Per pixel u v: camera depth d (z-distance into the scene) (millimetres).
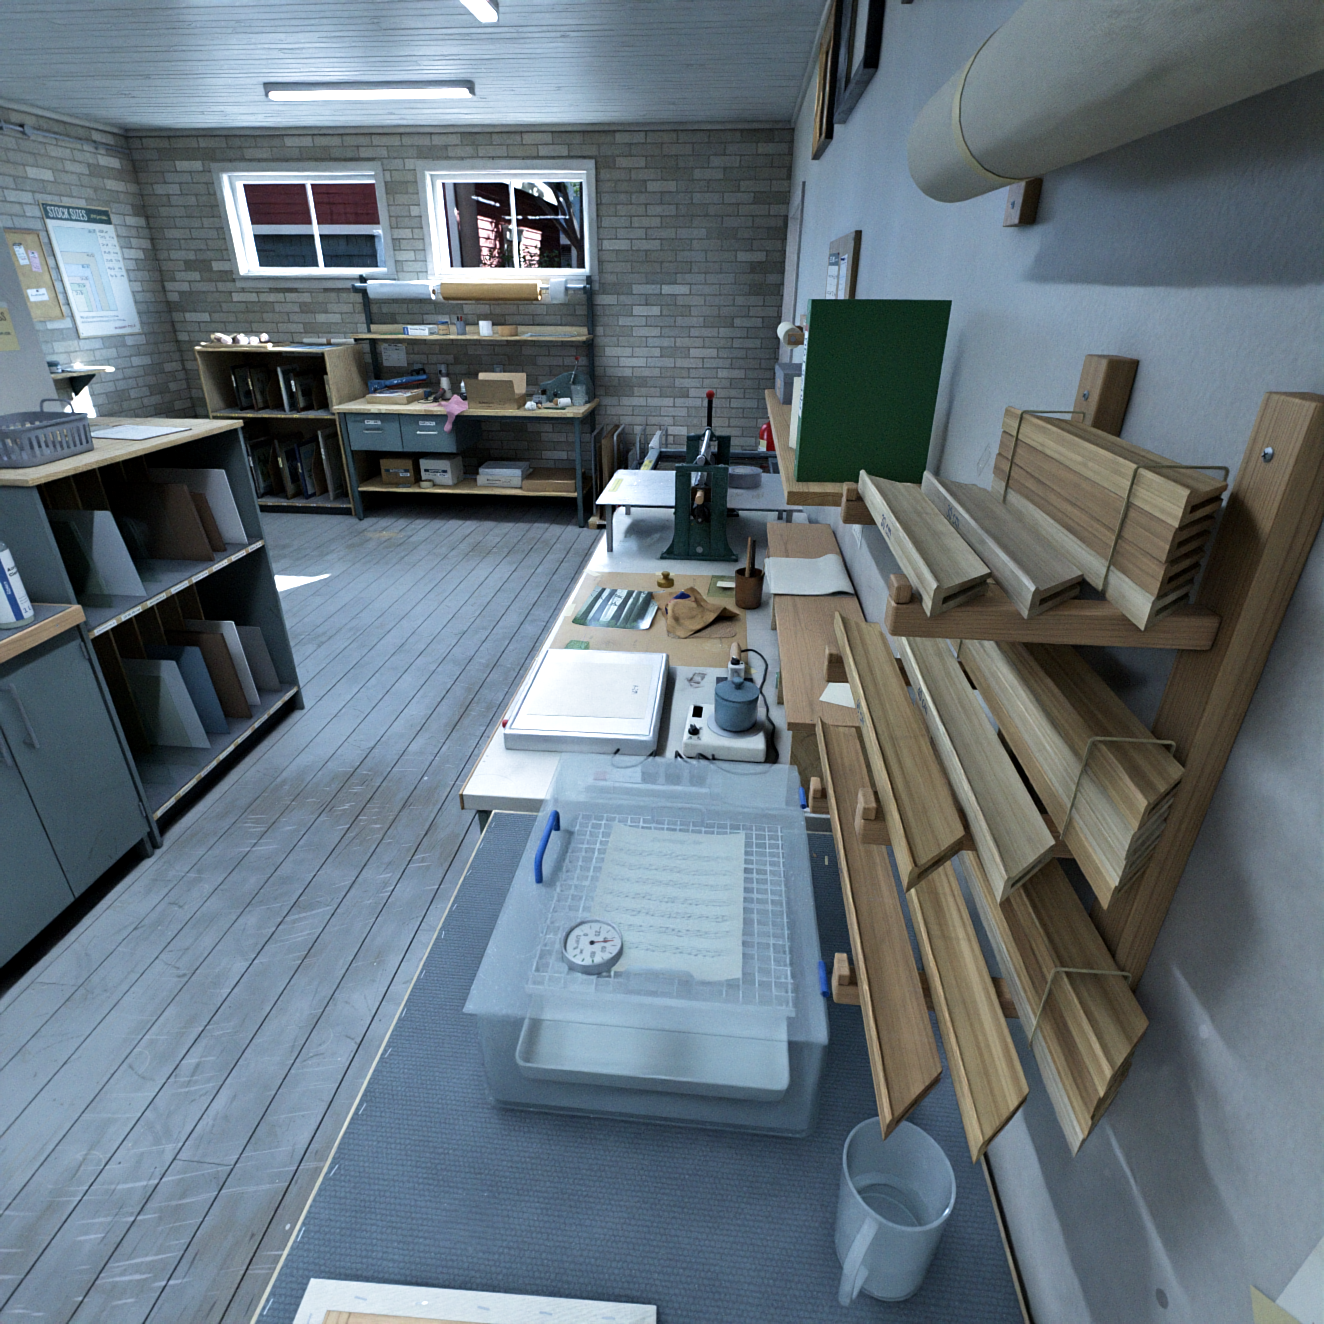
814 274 3300
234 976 2098
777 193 5460
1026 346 820
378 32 3430
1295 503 394
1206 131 515
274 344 5794
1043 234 788
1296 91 432
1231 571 431
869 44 1856
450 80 4236
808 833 1269
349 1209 752
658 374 6076
